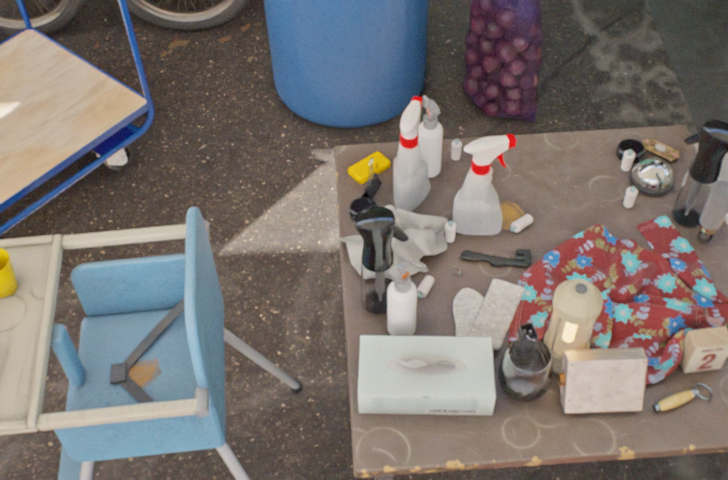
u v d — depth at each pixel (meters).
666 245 1.732
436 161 1.828
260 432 2.324
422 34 2.910
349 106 2.938
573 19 3.390
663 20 3.375
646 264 1.687
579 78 3.177
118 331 1.862
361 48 2.764
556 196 1.821
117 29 3.403
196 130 3.045
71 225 2.784
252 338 2.508
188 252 1.551
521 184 1.844
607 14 3.407
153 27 3.407
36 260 1.744
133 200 2.846
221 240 2.736
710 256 1.717
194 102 3.134
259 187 2.872
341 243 1.754
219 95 3.155
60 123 2.734
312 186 2.871
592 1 3.460
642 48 3.276
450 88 3.156
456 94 3.135
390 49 2.799
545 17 3.402
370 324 1.631
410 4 2.723
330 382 2.414
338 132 3.026
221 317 1.851
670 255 1.717
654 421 1.498
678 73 3.182
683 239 1.741
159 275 1.821
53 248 1.747
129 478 2.250
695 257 1.713
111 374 1.783
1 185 2.574
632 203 1.788
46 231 2.771
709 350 1.506
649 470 2.239
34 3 3.517
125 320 1.879
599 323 1.600
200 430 1.654
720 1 3.443
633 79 3.169
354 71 2.829
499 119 3.051
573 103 3.096
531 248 1.737
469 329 1.608
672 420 1.499
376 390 1.473
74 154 2.644
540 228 1.768
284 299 2.591
